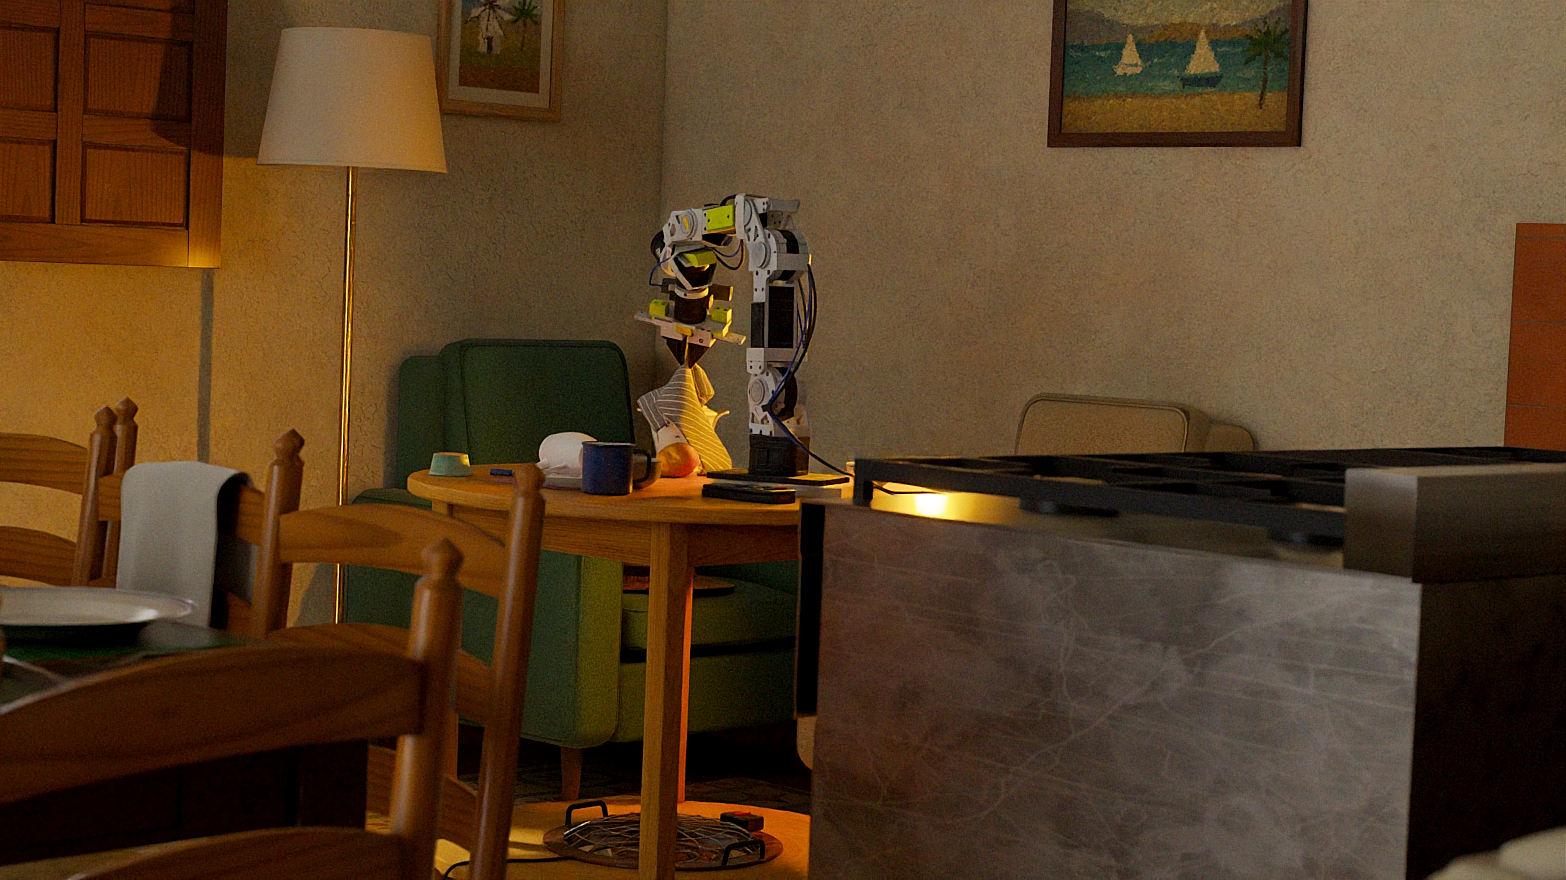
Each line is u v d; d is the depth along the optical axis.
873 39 6.119
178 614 2.369
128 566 3.041
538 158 6.320
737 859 4.538
